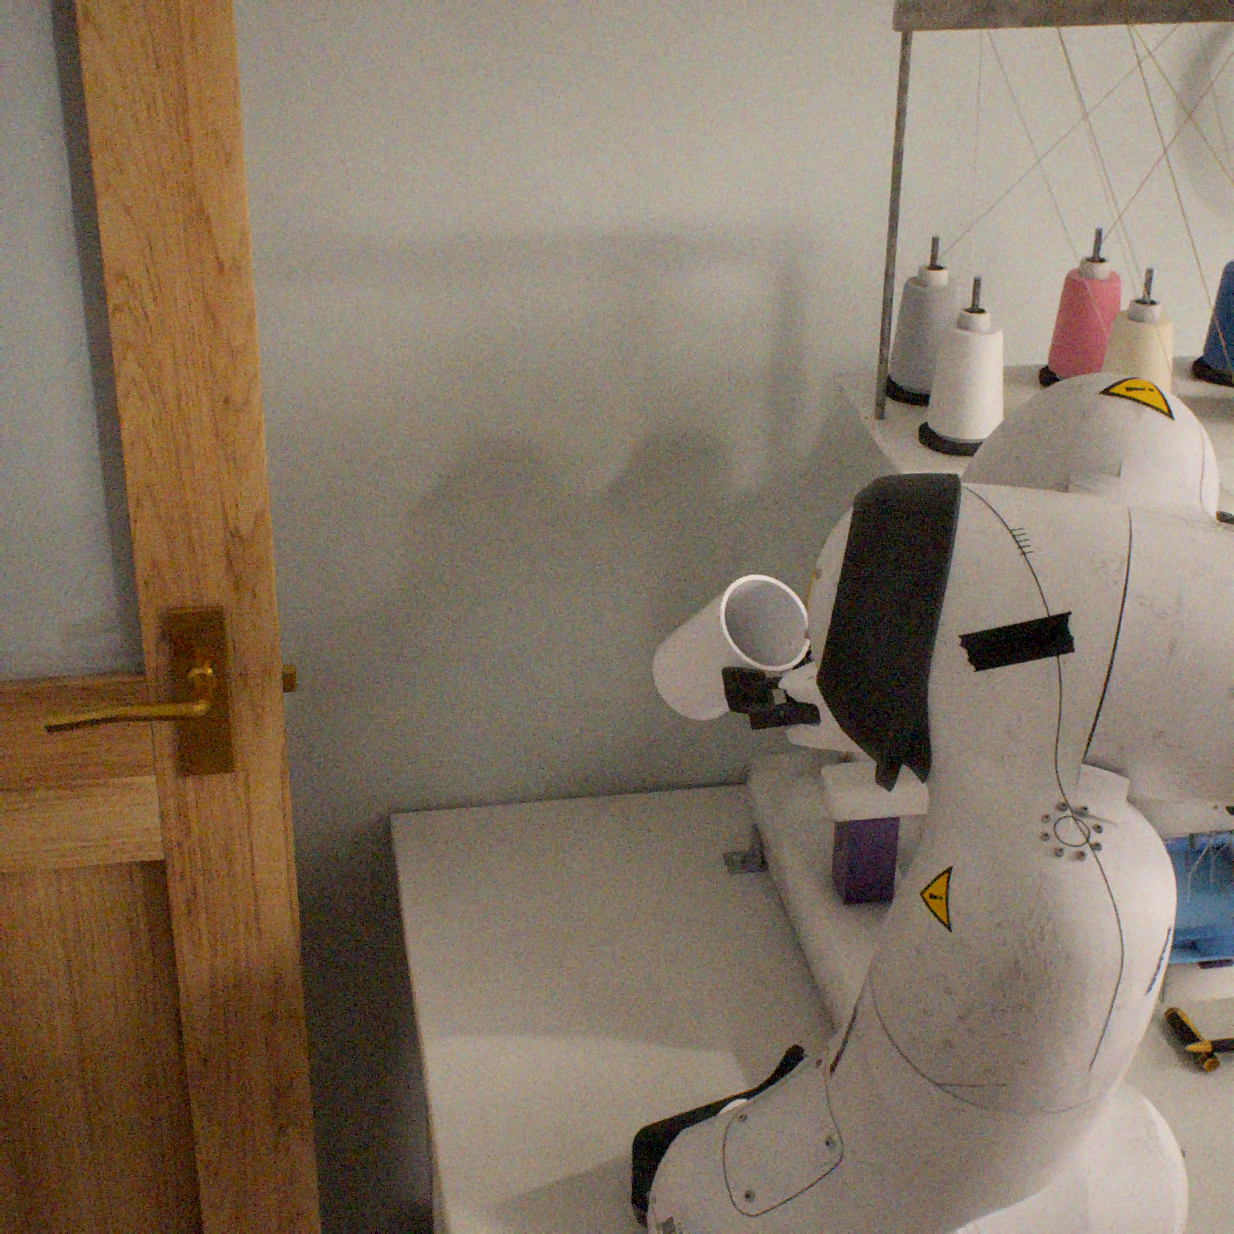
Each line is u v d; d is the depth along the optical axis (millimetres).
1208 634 764
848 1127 895
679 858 1874
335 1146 2116
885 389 1601
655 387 1802
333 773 1921
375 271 1714
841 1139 901
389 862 1974
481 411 1785
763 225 1752
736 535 1879
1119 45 1734
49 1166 1879
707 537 1875
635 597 1891
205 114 1472
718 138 1712
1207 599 768
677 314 1775
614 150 1702
